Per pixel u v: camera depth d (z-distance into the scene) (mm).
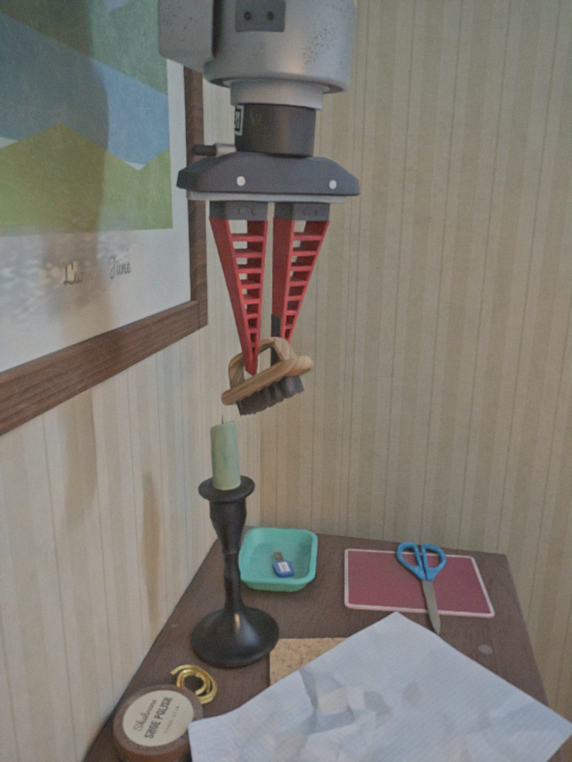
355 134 936
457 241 946
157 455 631
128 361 501
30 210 375
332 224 977
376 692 578
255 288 445
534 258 930
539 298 943
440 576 769
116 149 479
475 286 957
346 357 1028
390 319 997
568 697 1107
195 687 588
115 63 469
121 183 490
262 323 1043
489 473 1030
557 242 918
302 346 1039
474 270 952
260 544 836
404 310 989
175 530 698
